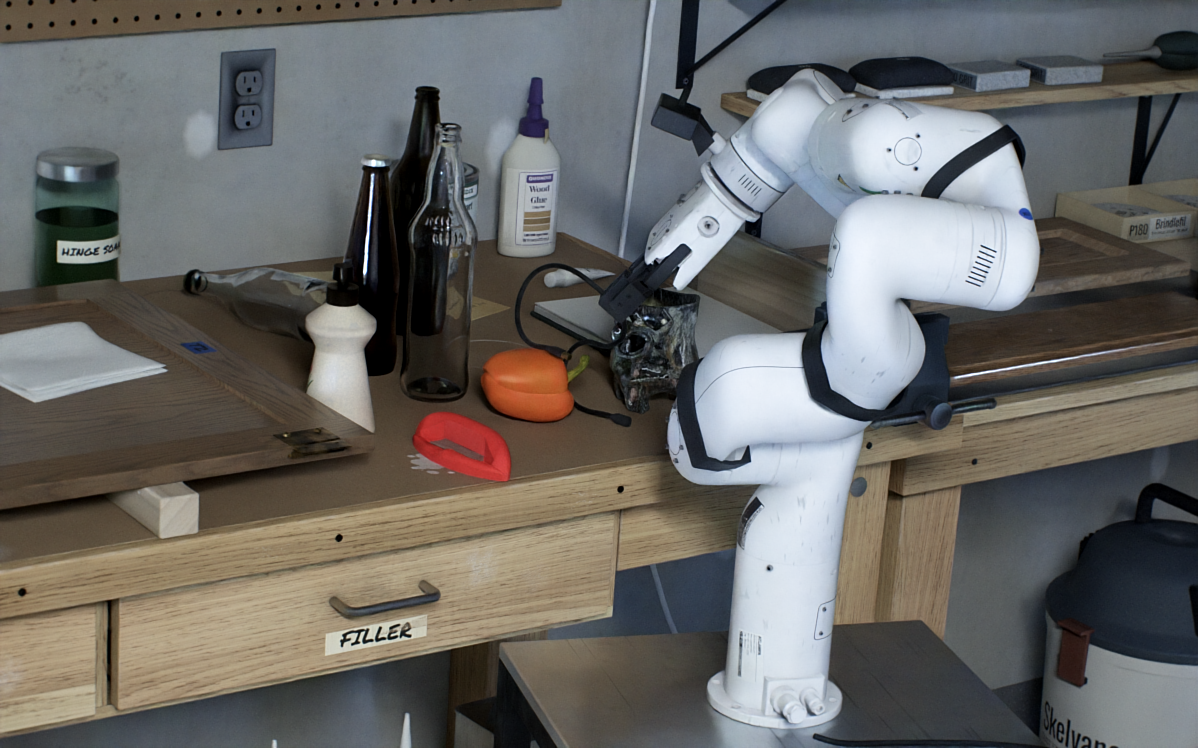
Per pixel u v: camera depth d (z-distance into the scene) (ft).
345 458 9.045
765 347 8.120
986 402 9.510
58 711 8.317
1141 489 14.396
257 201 10.976
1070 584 13.215
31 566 8.012
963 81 12.564
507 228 11.369
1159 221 13.156
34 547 8.145
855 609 10.166
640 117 11.676
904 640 9.403
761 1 12.107
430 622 9.014
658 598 12.733
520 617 9.218
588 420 9.564
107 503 8.520
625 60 11.787
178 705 11.425
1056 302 12.028
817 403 8.112
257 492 8.700
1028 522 13.980
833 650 9.285
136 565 8.207
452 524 8.821
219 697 11.528
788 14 12.211
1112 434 11.280
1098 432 11.229
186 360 9.276
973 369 10.877
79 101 10.418
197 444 8.513
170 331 9.552
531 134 11.287
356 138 11.151
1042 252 7.817
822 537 8.571
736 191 9.101
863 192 8.118
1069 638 12.935
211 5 10.525
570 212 11.848
